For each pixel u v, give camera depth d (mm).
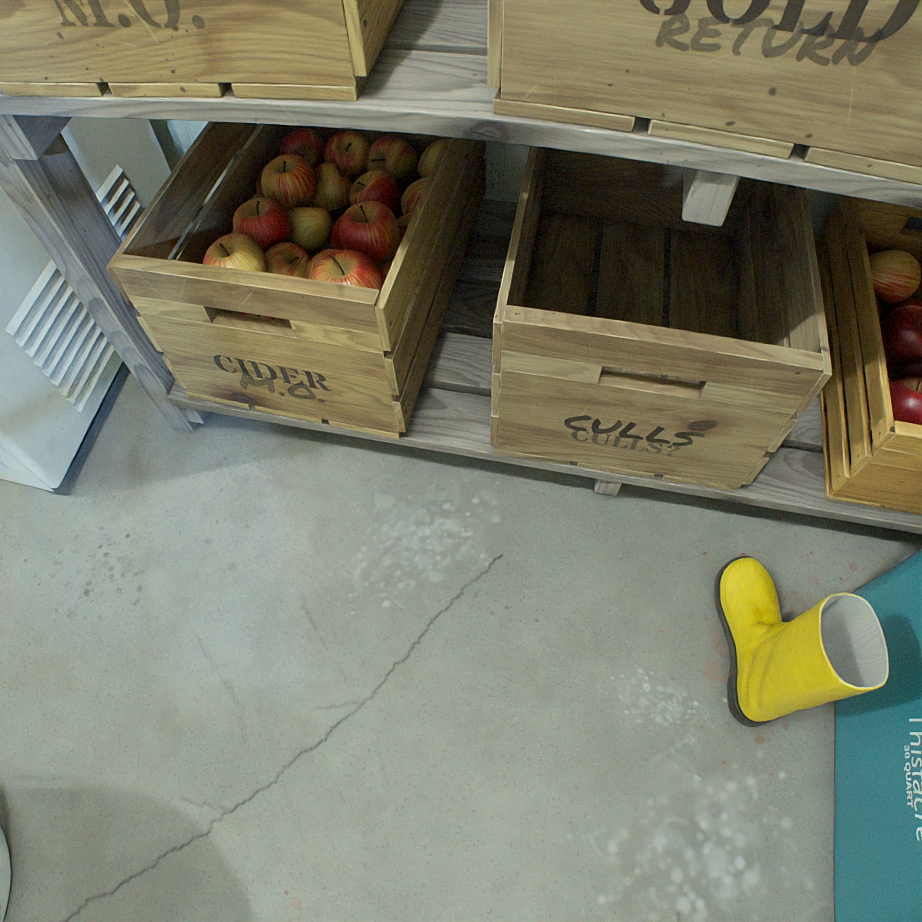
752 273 840
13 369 777
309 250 857
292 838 716
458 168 801
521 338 621
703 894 670
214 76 438
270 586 862
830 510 770
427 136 929
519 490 915
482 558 871
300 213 834
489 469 932
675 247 964
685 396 647
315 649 821
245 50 416
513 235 660
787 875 674
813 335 605
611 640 813
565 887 682
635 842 701
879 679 529
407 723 775
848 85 349
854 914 615
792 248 691
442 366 888
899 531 861
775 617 760
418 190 851
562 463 810
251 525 904
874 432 669
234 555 884
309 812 729
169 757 761
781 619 773
